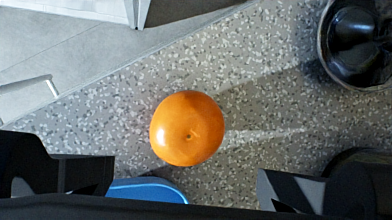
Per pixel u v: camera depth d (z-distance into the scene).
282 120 0.330
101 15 1.028
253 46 0.316
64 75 1.171
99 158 0.128
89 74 1.182
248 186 0.334
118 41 1.179
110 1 1.015
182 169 0.323
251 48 0.316
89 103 0.303
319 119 0.335
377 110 0.342
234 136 0.325
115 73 0.303
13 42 1.135
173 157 0.269
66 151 0.306
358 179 0.079
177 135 0.264
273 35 0.317
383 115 0.343
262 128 0.328
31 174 0.082
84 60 1.173
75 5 1.003
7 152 0.073
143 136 0.314
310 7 0.318
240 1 1.217
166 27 1.195
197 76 0.313
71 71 1.172
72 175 0.106
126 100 0.307
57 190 0.097
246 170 0.332
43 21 1.138
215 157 0.326
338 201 0.086
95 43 1.170
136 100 0.308
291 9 0.316
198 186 0.327
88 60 1.175
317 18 0.320
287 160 0.336
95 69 1.182
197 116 0.263
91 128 0.306
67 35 1.154
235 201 0.335
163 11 1.186
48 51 1.153
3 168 0.072
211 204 0.332
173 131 0.263
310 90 0.329
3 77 1.146
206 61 0.312
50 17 1.139
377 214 0.072
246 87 0.320
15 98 1.160
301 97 0.329
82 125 0.305
